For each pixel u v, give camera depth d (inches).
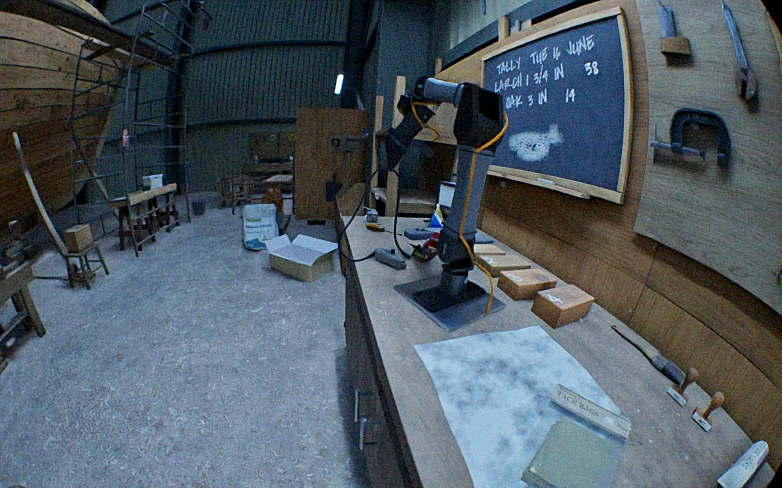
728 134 5.48
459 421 11.56
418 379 14.60
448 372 15.13
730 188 6.71
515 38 31.49
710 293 9.35
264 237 118.56
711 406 4.89
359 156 168.36
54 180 89.18
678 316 12.65
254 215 113.93
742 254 5.87
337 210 133.11
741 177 5.31
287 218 161.31
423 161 73.35
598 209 23.27
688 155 10.68
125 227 123.35
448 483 8.21
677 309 12.88
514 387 13.59
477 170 18.88
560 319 18.92
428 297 22.59
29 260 65.98
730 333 6.41
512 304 23.31
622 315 19.57
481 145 18.26
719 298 8.27
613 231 21.31
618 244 20.67
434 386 14.06
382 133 61.05
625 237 19.72
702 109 7.68
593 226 24.16
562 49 22.61
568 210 28.02
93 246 68.44
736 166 5.64
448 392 13.56
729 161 6.29
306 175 166.18
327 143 161.29
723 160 6.68
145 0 51.23
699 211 10.40
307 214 175.68
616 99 17.44
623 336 16.81
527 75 30.66
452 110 57.19
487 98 18.06
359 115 158.33
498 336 18.60
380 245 36.69
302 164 163.06
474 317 20.53
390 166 28.56
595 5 14.75
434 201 59.23
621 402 10.50
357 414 24.91
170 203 131.10
